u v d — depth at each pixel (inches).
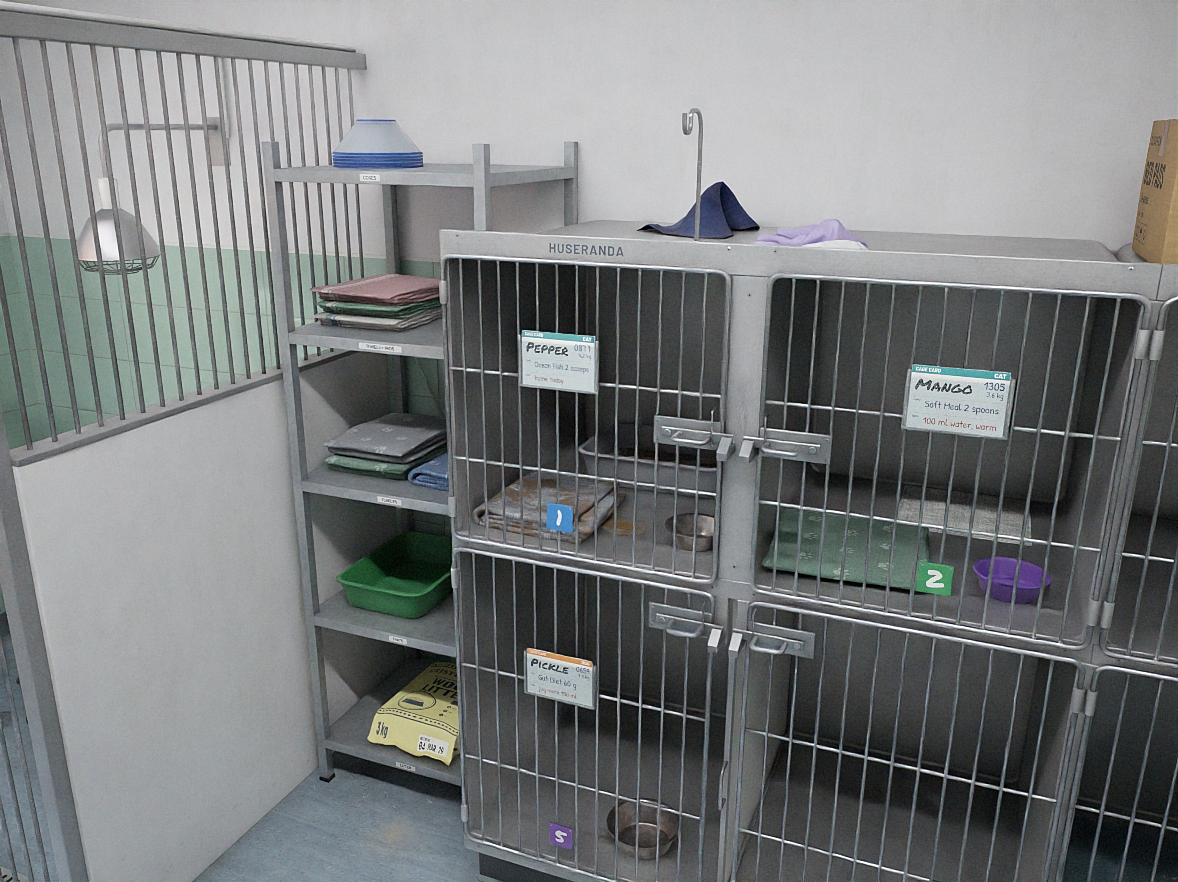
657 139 94.39
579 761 100.81
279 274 91.26
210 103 113.17
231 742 96.54
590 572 76.63
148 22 78.18
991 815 93.14
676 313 97.51
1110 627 66.28
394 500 93.55
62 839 79.57
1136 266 56.93
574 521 80.81
